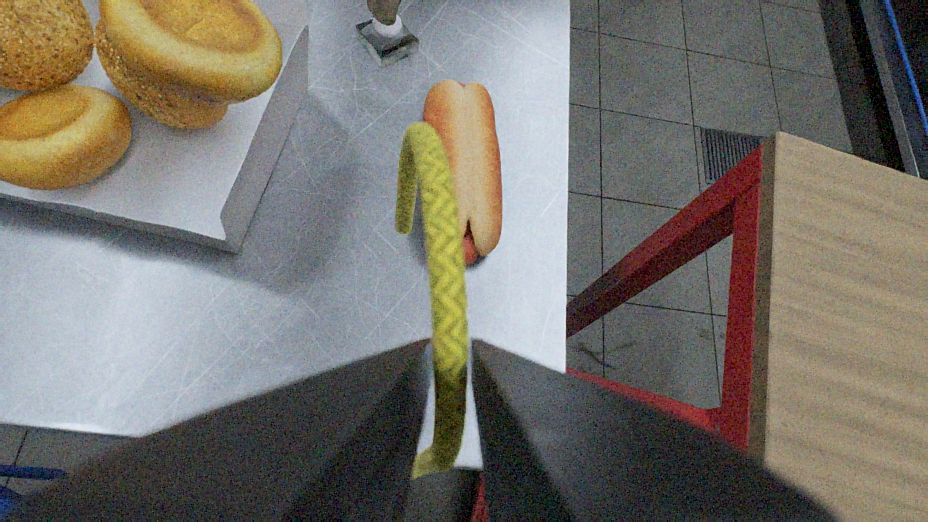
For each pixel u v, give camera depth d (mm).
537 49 384
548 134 358
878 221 331
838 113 1656
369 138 334
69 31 271
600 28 1627
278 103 281
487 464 84
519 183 340
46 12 260
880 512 263
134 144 307
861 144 1623
